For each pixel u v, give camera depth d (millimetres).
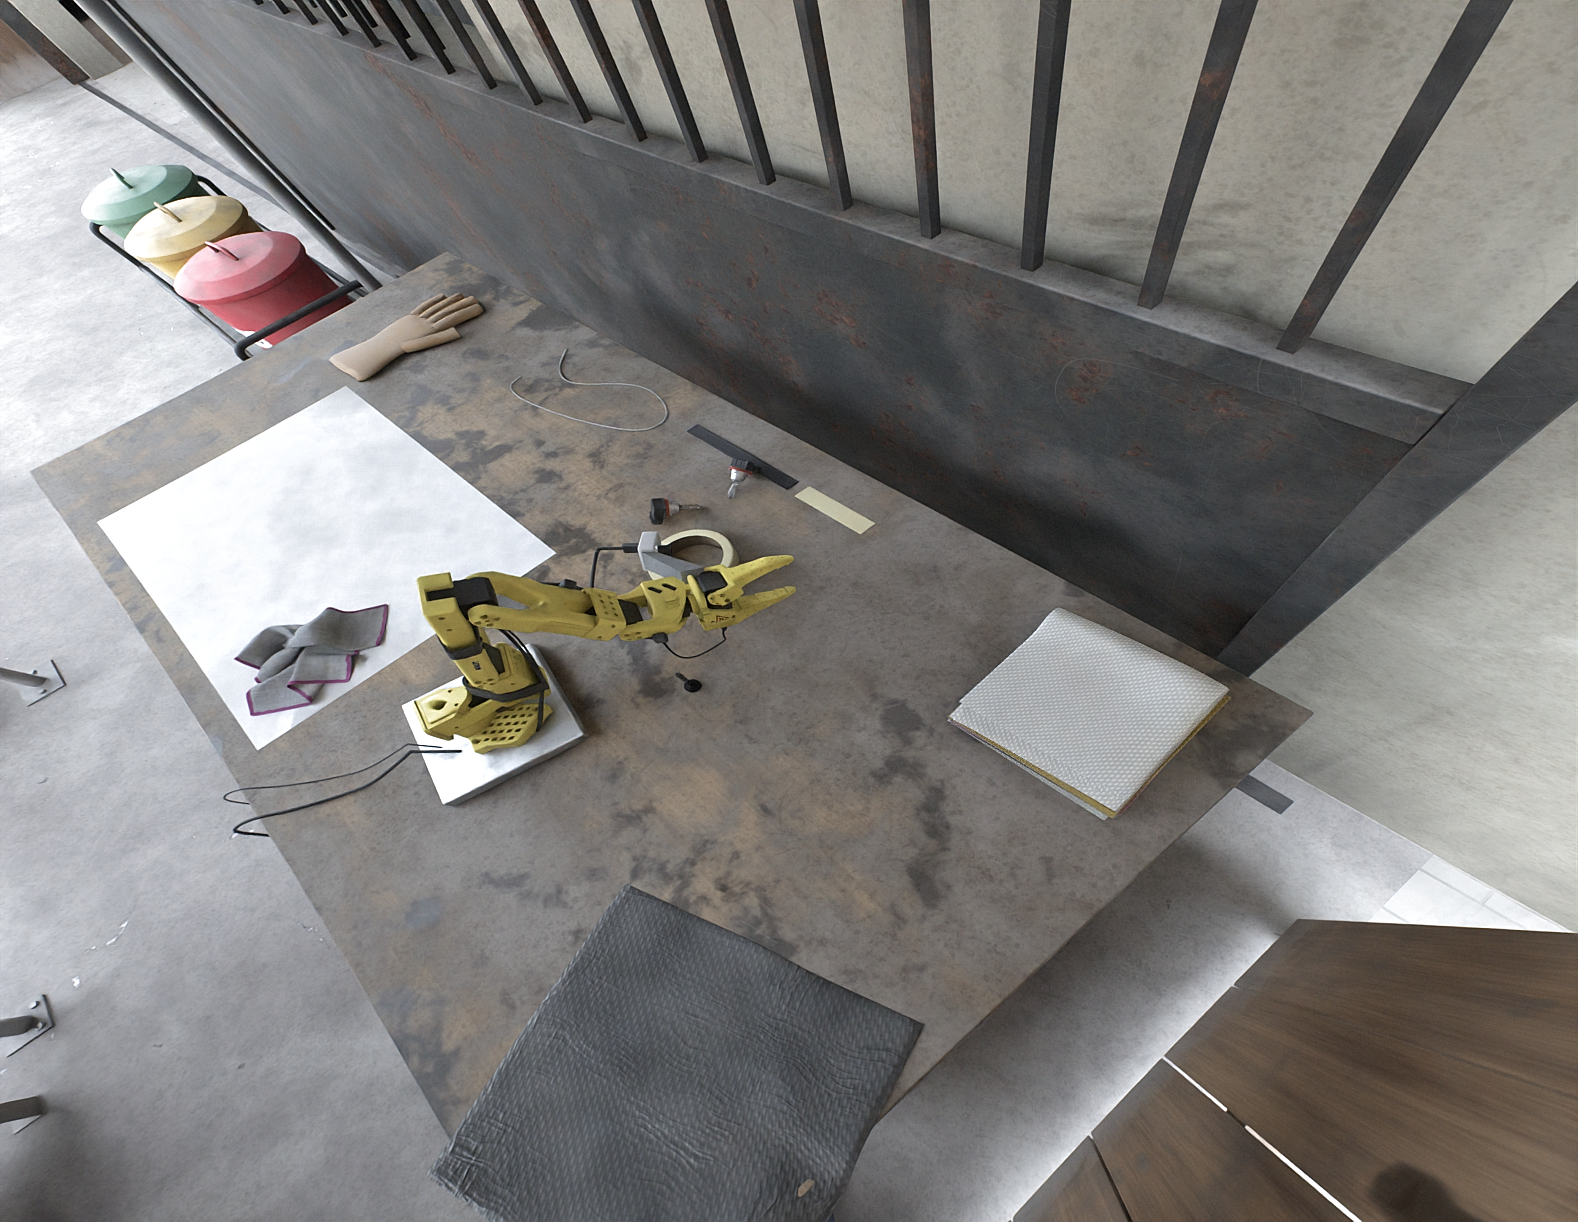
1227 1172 740
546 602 621
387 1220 1243
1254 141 528
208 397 1222
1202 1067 985
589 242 1300
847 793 681
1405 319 557
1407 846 1250
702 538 851
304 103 1781
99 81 4550
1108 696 646
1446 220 493
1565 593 662
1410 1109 615
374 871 726
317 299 1960
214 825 1702
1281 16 467
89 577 2238
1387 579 784
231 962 1523
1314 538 708
